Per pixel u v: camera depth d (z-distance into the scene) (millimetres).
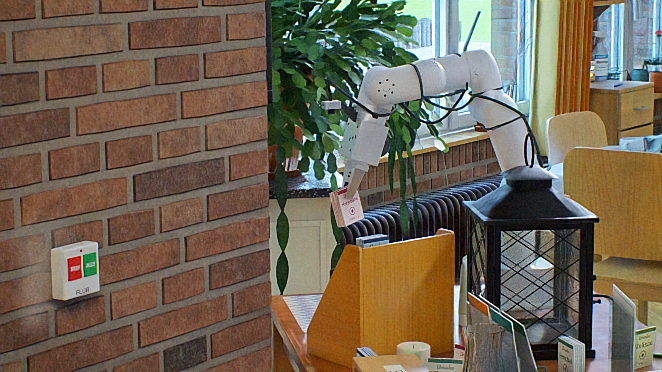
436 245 2952
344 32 3890
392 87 3202
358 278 2845
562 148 5697
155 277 2572
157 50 2528
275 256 3990
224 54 2665
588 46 7471
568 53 7279
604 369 2869
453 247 2980
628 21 8515
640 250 4831
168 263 2591
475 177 7064
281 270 3762
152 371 2580
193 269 2652
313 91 3793
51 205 2354
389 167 4568
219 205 2690
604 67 7870
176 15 2559
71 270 2356
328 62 4017
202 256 2665
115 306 2493
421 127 6815
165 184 2567
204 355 2691
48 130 2334
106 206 2455
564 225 2901
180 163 2600
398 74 3204
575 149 4880
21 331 2324
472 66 3269
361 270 2842
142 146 2513
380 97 3206
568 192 4956
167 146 2565
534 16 7229
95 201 2433
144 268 2542
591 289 2926
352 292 2864
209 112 2645
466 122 7122
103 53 2422
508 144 3207
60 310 2388
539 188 2949
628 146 5555
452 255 2981
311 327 2981
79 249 2371
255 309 2801
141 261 2534
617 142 7511
